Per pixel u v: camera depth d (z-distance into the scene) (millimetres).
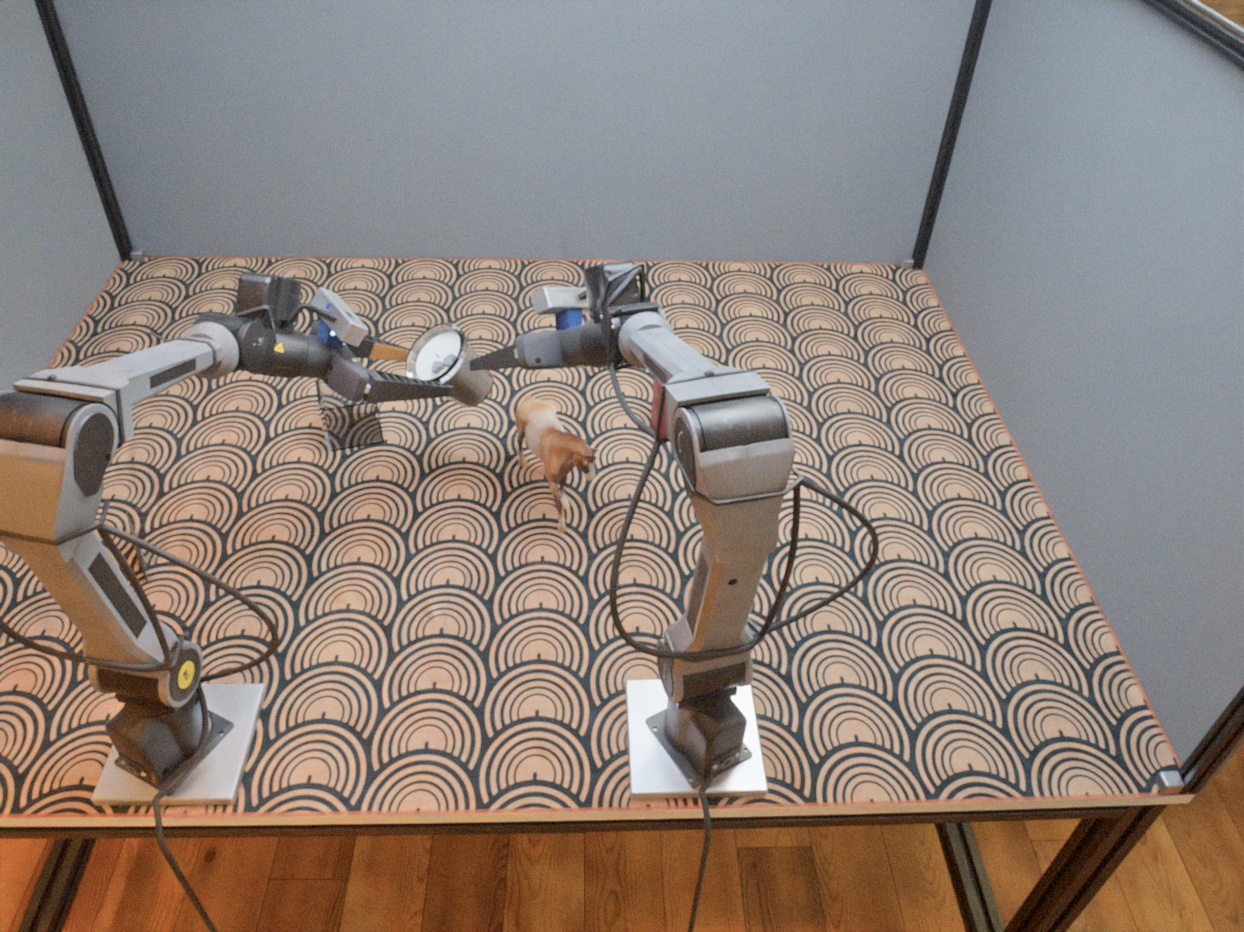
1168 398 1068
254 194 1701
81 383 761
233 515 1276
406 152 1663
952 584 1231
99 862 1698
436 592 1189
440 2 1504
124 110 1592
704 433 740
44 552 746
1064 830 1815
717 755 973
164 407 1441
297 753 1014
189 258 1772
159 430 1401
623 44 1559
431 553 1238
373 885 1690
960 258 1655
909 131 1676
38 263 1478
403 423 1433
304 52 1544
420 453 1384
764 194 1744
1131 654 1139
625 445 1414
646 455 1399
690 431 744
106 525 757
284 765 1003
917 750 1045
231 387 1484
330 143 1647
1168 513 1068
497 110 1622
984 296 1558
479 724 1050
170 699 902
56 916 1420
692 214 1765
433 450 1390
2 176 1380
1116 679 1126
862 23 1552
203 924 1625
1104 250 1198
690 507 1320
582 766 1016
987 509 1339
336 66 1562
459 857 1735
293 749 1018
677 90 1612
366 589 1189
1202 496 1009
